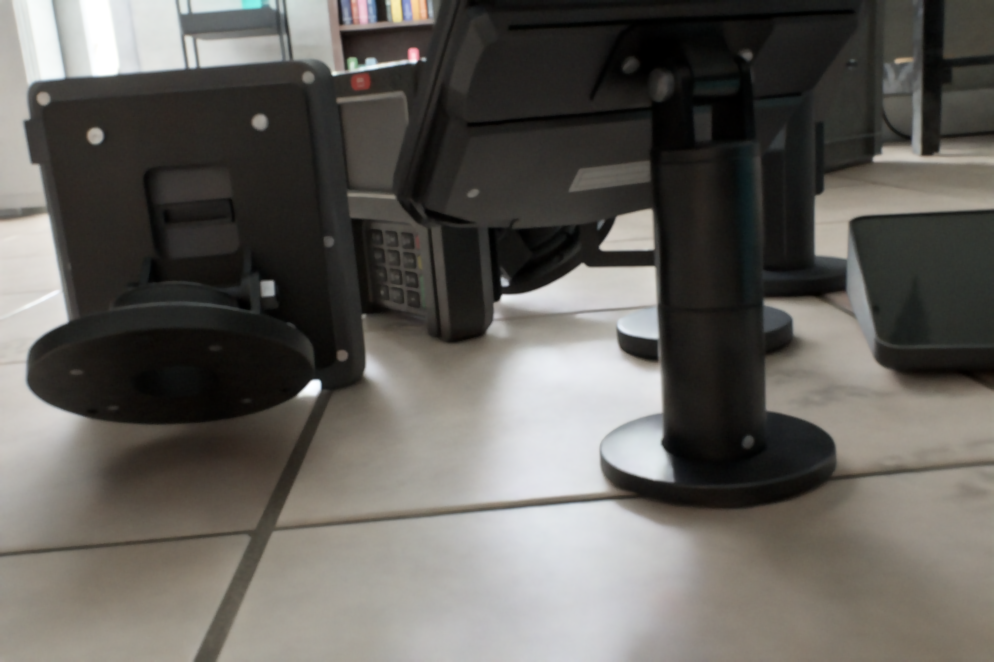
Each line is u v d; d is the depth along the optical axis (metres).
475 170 0.354
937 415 0.397
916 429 0.383
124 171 0.458
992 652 0.234
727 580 0.279
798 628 0.251
